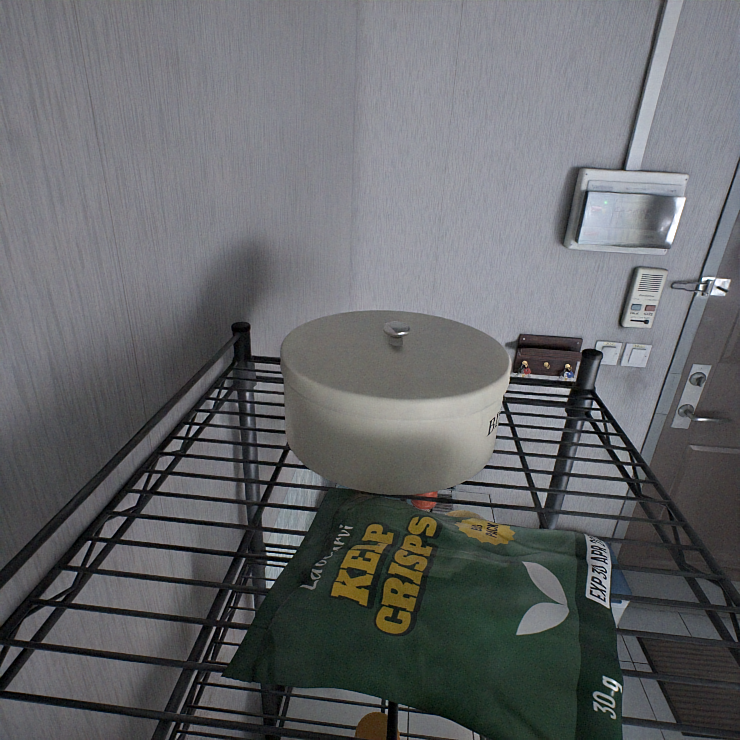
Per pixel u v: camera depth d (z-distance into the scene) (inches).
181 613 19.49
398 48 54.01
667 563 80.64
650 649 77.05
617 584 68.86
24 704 11.18
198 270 18.48
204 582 10.30
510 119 55.85
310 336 15.22
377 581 8.88
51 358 11.14
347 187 56.05
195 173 17.58
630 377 67.51
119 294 13.56
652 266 61.09
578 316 64.64
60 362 11.45
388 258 63.85
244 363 20.61
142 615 9.54
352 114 55.31
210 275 19.63
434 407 11.91
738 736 8.03
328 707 37.07
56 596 10.55
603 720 6.89
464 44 53.27
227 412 16.71
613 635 7.90
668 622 81.93
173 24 15.25
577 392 19.81
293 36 28.79
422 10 52.36
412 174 59.29
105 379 13.24
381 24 53.24
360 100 56.50
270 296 28.40
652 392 68.13
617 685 7.20
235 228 21.96
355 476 12.98
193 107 17.02
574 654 7.46
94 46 11.73
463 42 53.21
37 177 10.30
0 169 9.38
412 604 8.58
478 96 55.20
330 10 38.69
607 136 55.63
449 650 7.69
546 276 62.86
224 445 22.81
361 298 66.48
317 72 35.88
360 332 15.63
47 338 10.97
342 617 8.56
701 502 74.98
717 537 77.42
